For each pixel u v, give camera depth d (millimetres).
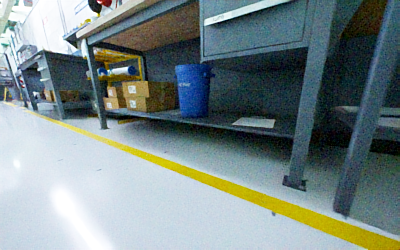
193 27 1144
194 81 980
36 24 4133
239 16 593
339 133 1017
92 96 3119
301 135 560
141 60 1840
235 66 889
